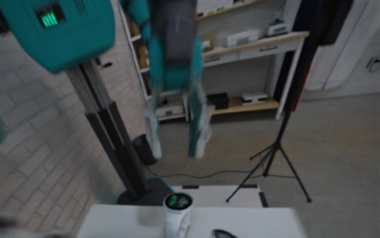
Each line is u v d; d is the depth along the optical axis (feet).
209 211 0.850
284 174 3.728
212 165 4.805
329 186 3.083
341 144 3.752
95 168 3.647
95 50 1.196
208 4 4.536
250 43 4.011
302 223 2.788
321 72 4.799
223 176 4.360
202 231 0.783
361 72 4.628
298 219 2.868
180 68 0.512
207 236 0.755
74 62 1.268
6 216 0.205
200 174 4.693
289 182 3.520
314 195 3.075
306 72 1.876
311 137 4.312
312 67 4.819
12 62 1.746
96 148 3.670
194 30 0.469
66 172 2.795
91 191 3.504
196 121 0.580
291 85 4.813
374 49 4.071
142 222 0.937
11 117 1.809
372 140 3.489
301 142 4.302
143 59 5.663
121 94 4.808
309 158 3.799
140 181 3.301
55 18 0.944
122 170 2.919
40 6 0.872
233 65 5.843
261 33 4.765
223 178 4.309
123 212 1.037
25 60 1.906
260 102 5.550
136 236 0.881
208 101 5.998
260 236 0.665
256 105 5.584
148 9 0.531
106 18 1.102
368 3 3.183
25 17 0.888
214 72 6.263
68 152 2.832
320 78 4.951
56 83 2.459
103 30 1.135
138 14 1.125
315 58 4.587
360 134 3.764
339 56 4.259
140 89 6.446
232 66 5.883
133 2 1.074
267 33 4.084
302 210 2.958
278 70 5.487
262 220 0.712
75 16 0.986
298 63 4.289
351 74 4.775
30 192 2.109
